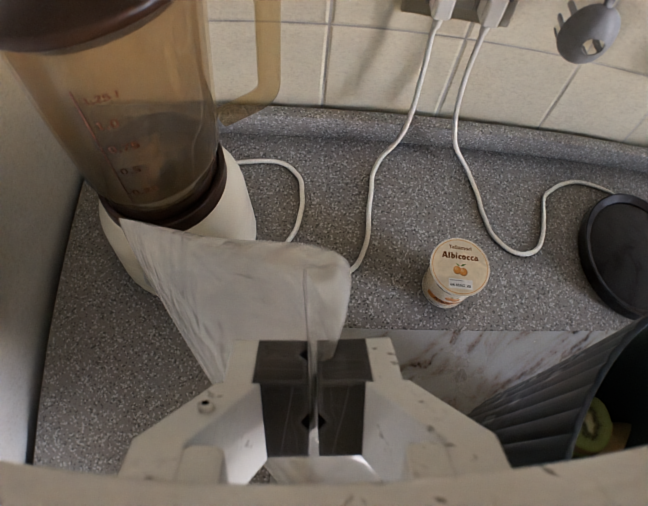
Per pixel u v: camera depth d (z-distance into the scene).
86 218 0.570
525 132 0.621
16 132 0.436
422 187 0.620
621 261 0.583
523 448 0.256
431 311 0.556
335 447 0.088
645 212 0.620
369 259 0.576
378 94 0.598
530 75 0.546
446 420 0.070
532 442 0.249
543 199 0.622
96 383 0.495
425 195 0.615
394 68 0.553
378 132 0.624
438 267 0.505
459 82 0.569
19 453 0.446
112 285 0.540
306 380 0.083
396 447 0.077
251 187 0.602
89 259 0.549
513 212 0.616
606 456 0.051
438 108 0.617
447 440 0.066
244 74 0.567
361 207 0.602
